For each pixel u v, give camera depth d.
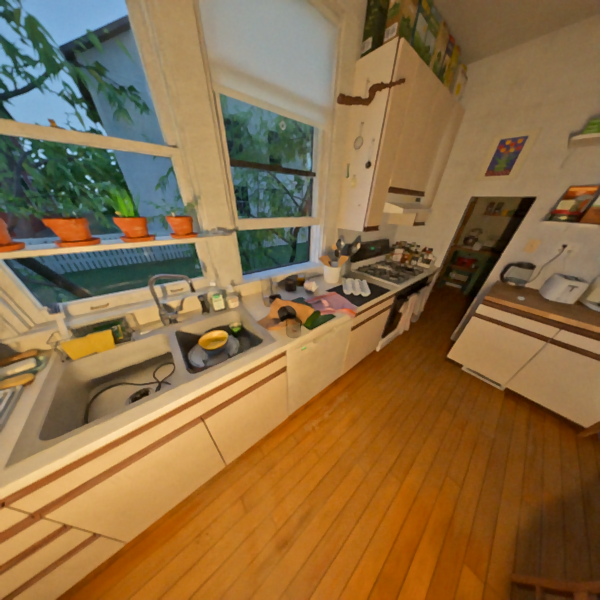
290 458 1.222
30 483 0.481
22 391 0.663
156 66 0.762
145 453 0.694
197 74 0.775
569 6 1.106
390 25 1.007
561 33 1.246
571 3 1.089
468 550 0.913
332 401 1.582
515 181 1.593
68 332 0.864
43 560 0.617
